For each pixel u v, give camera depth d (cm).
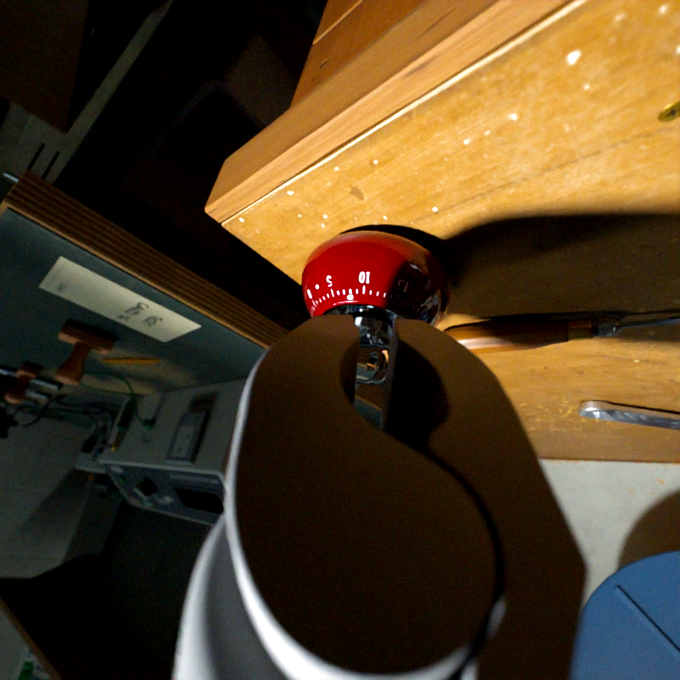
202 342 51.0
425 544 6.6
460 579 6.1
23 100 71.9
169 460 63.8
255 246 23.8
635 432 41.9
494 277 22.6
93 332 53.3
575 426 43.5
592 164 15.3
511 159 15.7
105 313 47.5
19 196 32.1
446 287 20.7
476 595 6.0
